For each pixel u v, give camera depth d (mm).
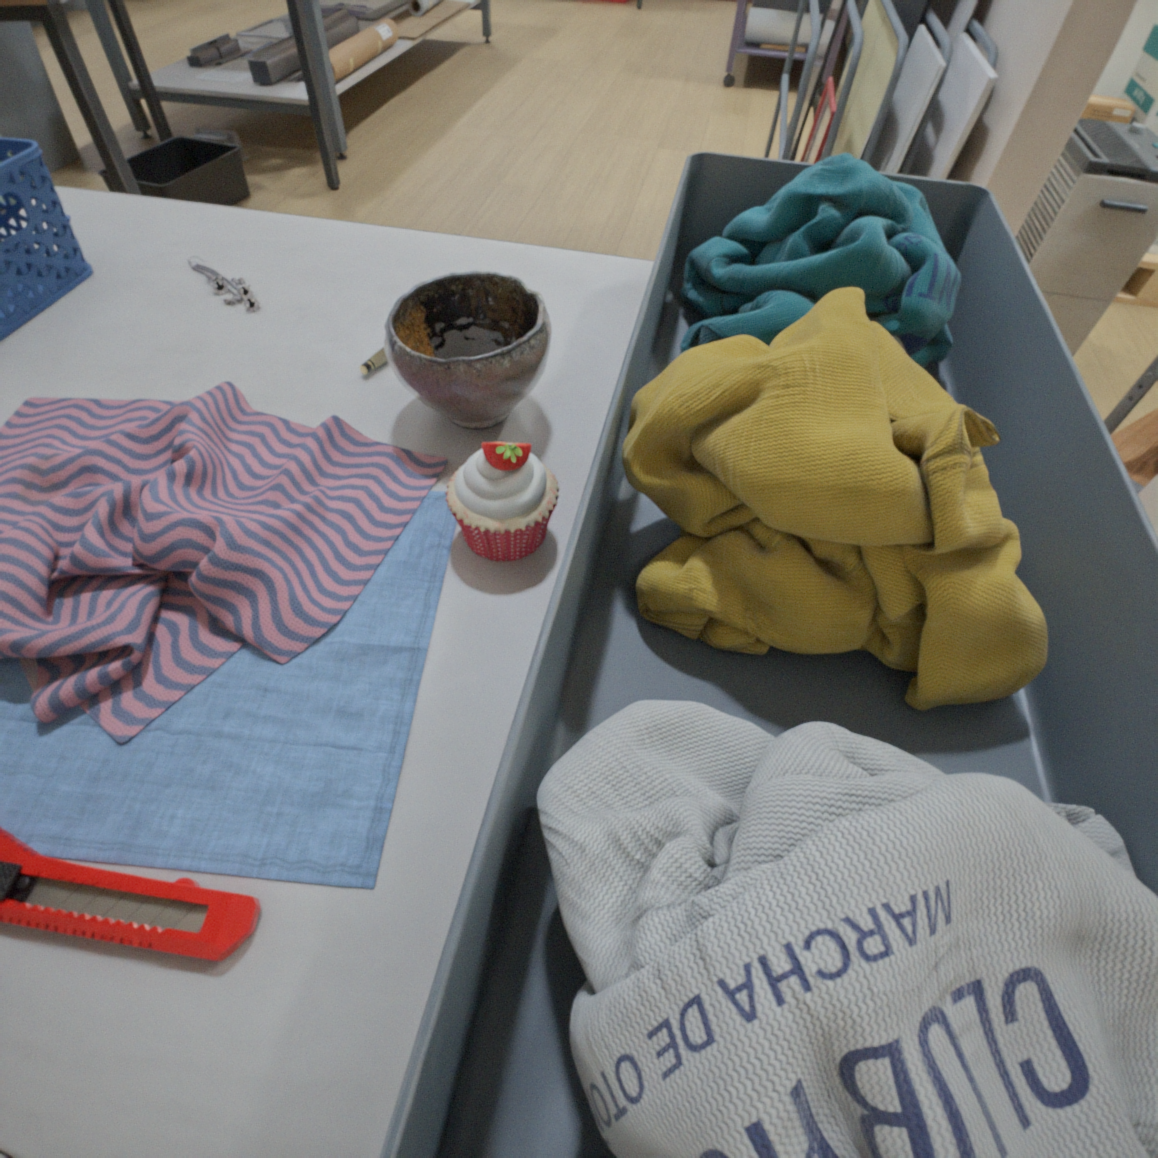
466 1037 241
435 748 334
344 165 2737
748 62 3925
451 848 303
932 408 319
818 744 252
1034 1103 152
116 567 375
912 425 302
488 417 470
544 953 273
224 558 356
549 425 500
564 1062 250
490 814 207
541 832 305
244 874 292
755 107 3366
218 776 321
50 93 2550
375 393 521
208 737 333
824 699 353
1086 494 343
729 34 4368
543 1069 248
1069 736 319
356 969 271
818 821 197
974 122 1489
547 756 327
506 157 2829
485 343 513
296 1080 247
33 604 355
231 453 468
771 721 344
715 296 548
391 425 496
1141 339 2014
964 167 1637
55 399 506
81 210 727
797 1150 139
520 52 3942
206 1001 262
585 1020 181
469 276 483
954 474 278
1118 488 319
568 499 450
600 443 322
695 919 185
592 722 342
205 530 363
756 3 4028
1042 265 1633
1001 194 1491
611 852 221
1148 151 1503
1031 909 167
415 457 472
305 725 339
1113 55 2144
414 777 324
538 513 387
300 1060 251
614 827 224
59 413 495
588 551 344
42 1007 258
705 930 166
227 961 271
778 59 3990
